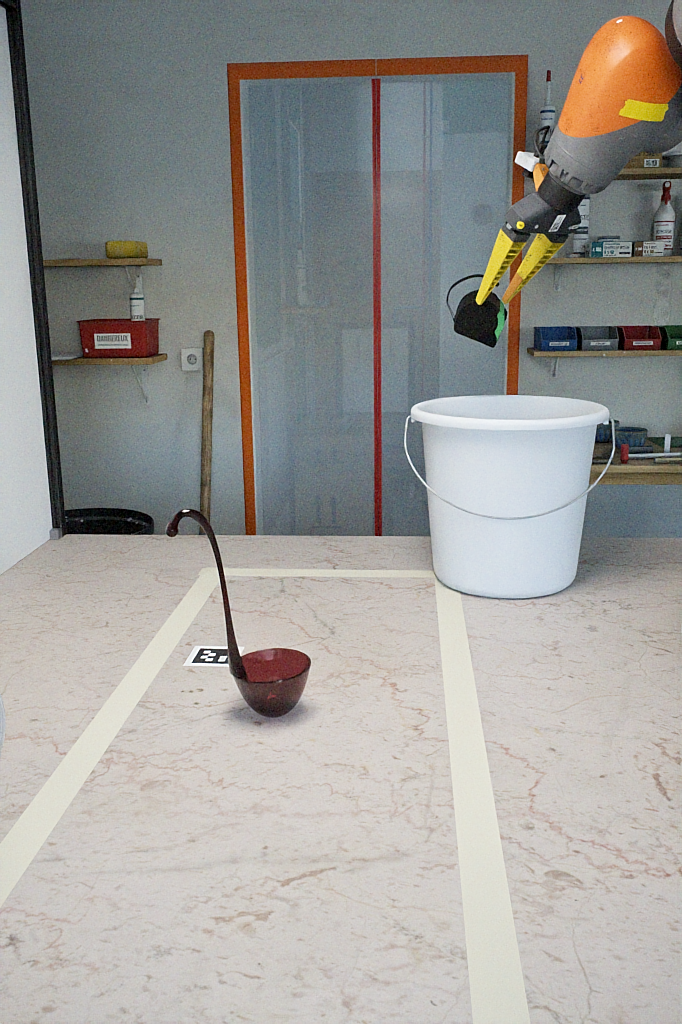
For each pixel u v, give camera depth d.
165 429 3.593
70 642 1.272
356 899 0.738
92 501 3.682
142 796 0.890
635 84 1.136
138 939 0.697
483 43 3.198
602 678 1.136
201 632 1.302
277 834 0.826
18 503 1.640
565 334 3.395
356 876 0.767
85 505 3.688
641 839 0.811
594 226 3.314
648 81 1.134
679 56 1.058
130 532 3.489
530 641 1.254
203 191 3.375
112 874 0.773
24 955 0.682
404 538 1.756
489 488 1.360
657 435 3.474
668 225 3.205
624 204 3.290
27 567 1.609
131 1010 0.629
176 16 3.242
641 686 1.112
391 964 0.668
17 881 0.766
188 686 1.129
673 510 3.537
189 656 1.219
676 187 3.266
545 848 0.800
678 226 3.296
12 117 1.610
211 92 3.293
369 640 1.265
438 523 1.445
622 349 3.259
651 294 3.356
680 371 3.414
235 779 0.918
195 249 3.425
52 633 1.306
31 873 0.776
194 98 3.301
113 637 1.288
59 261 3.251
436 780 0.911
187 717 1.049
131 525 3.482
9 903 0.739
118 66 3.293
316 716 1.047
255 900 0.739
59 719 1.049
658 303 3.362
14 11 1.579
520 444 1.330
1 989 0.649
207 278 3.447
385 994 0.640
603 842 0.808
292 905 0.732
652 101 1.149
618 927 0.702
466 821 0.841
